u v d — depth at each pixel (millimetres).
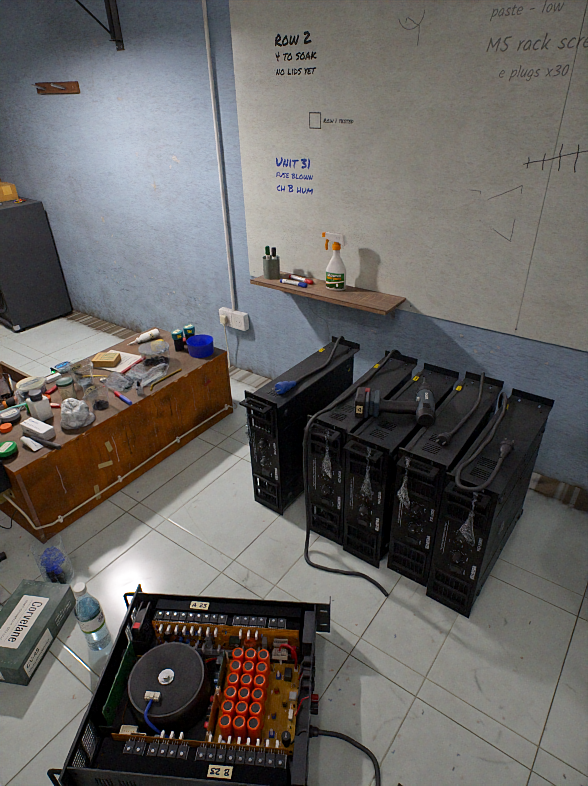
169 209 2702
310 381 1845
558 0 1414
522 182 1663
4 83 3059
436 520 1506
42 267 3411
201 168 2448
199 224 2621
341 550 1802
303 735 1295
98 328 3477
